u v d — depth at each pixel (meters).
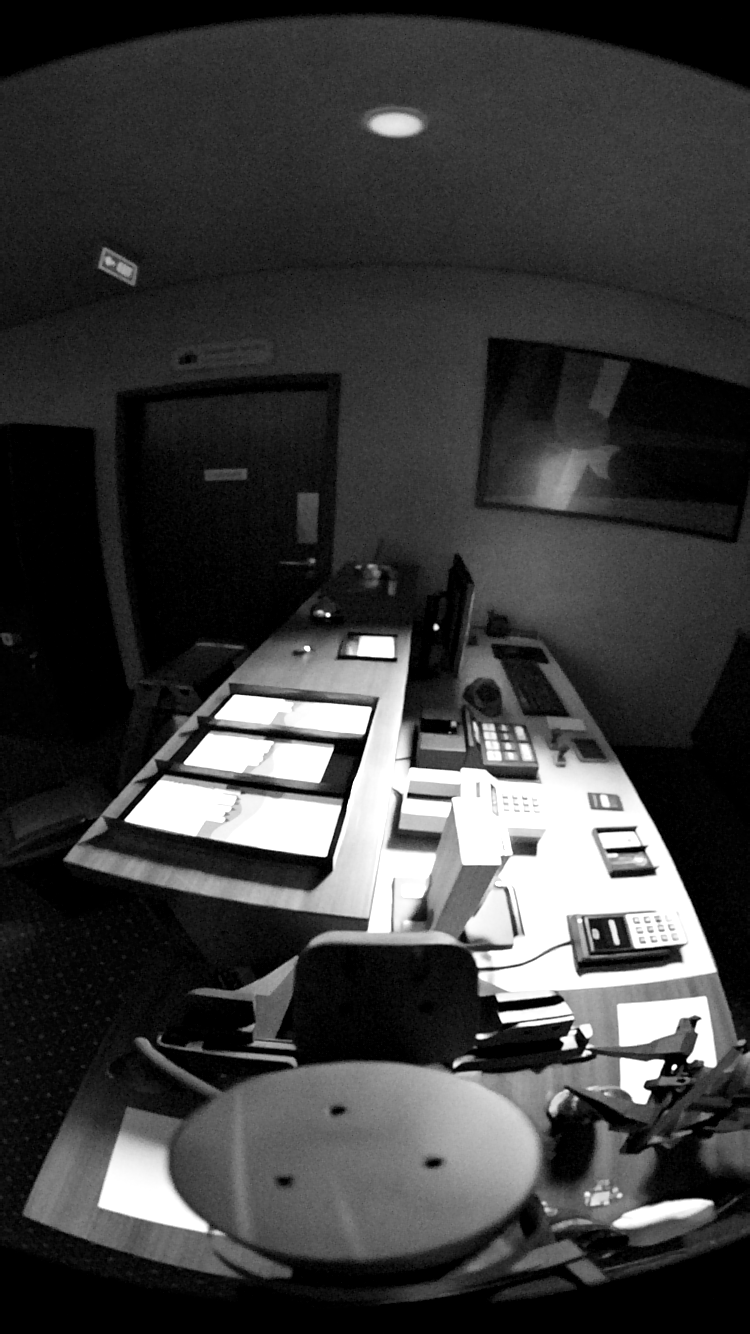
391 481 1.793
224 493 1.976
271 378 1.591
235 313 1.434
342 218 0.873
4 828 1.016
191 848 0.416
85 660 2.106
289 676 0.824
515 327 1.365
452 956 0.099
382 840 0.446
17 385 1.637
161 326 1.474
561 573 1.903
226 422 1.796
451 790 0.876
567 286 1.211
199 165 0.471
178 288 1.359
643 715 2.216
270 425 1.789
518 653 1.736
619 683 2.139
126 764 1.646
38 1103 0.450
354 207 0.794
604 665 2.101
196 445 1.863
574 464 1.639
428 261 1.208
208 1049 0.120
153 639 2.412
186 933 0.466
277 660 0.893
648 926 0.538
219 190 0.632
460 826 0.523
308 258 1.204
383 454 1.736
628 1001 0.435
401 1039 0.083
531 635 1.958
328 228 0.948
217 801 0.482
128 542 2.048
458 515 1.835
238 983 0.467
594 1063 0.339
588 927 0.557
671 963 0.488
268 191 0.669
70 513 1.798
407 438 1.689
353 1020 0.087
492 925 0.599
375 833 0.455
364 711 0.695
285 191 0.676
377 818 0.478
